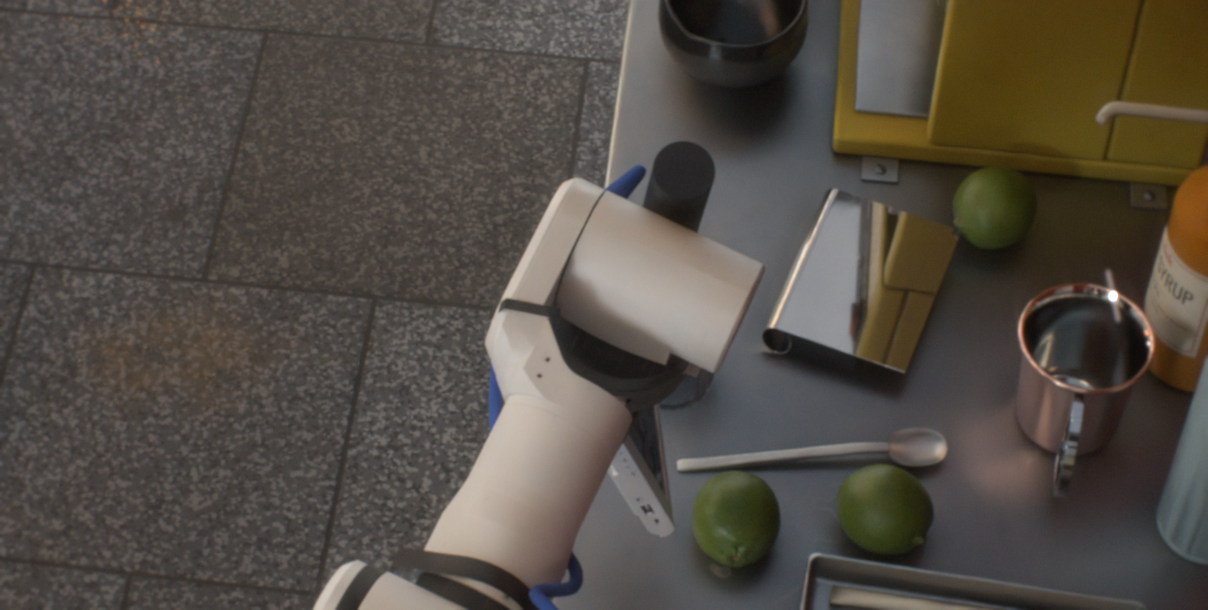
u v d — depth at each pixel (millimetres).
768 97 2207
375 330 3010
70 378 2955
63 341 2987
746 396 2014
